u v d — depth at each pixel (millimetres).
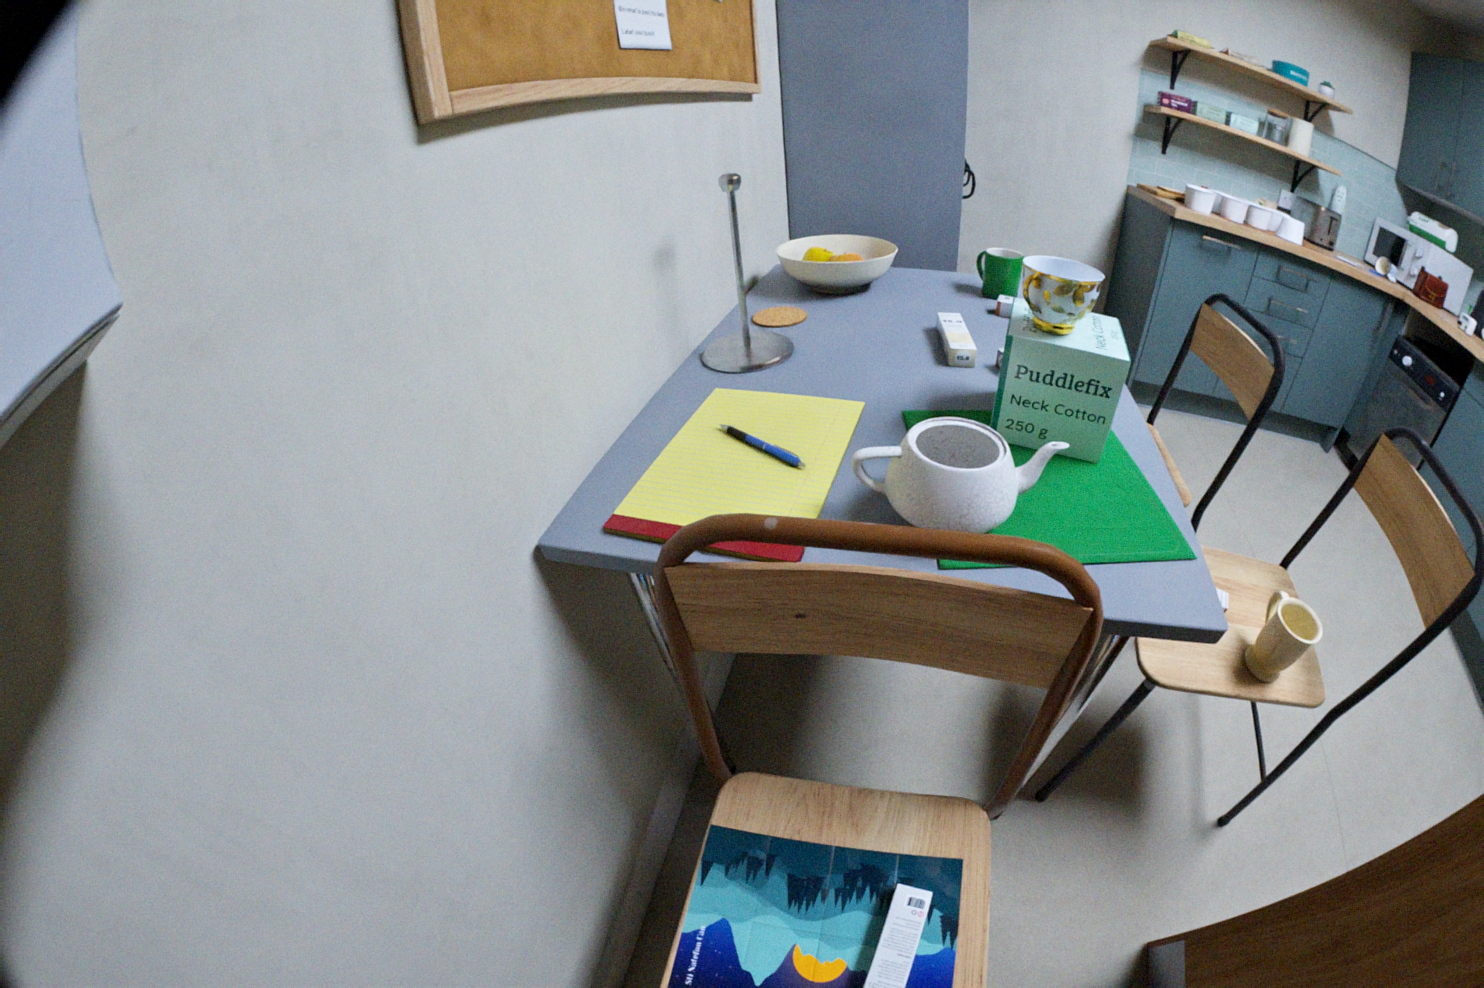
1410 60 717
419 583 394
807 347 839
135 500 145
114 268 96
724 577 437
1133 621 433
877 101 1025
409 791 378
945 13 828
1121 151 1745
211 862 173
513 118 368
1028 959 773
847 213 1253
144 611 154
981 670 475
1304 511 1596
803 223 1294
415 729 390
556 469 574
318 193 219
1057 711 464
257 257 193
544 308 500
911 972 458
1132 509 534
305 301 241
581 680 671
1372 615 1221
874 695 1211
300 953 223
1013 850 932
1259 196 1640
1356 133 1182
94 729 108
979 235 2212
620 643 770
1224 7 1071
